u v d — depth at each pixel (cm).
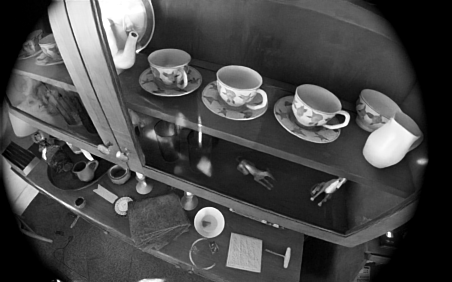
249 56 48.1
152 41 54.0
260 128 37.0
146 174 54.8
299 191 55.3
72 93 75.7
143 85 39.4
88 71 30.9
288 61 45.6
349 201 52.6
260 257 71.8
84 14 22.7
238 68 38.8
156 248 70.5
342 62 40.9
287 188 55.6
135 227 73.4
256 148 35.5
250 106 37.3
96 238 142.8
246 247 74.0
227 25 44.2
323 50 40.7
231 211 84.6
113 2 47.4
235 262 70.0
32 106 68.6
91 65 29.6
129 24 50.4
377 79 40.2
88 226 148.1
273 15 39.3
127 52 37.5
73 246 135.7
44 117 65.2
